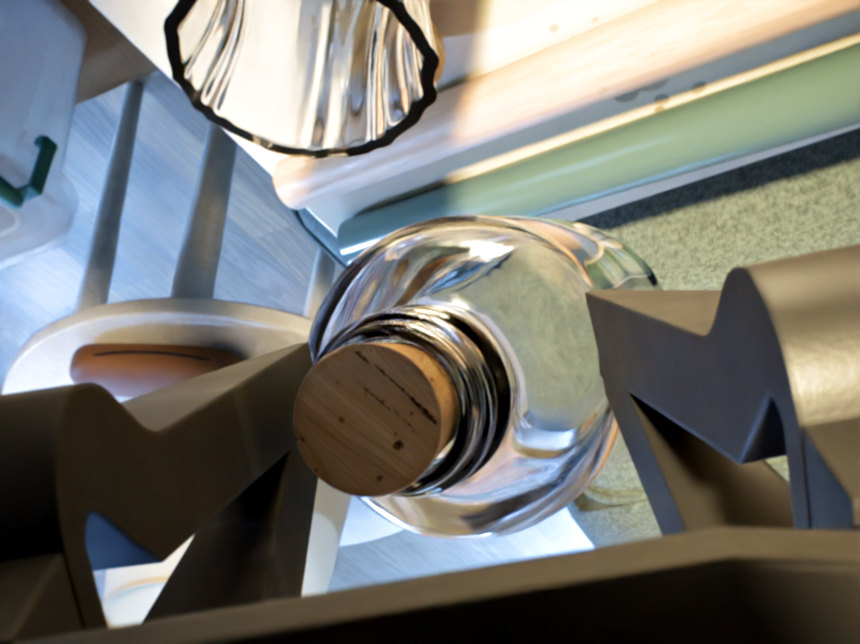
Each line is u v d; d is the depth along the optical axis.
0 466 0.097
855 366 0.093
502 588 0.055
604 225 0.786
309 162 0.672
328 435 0.143
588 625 0.054
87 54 1.177
